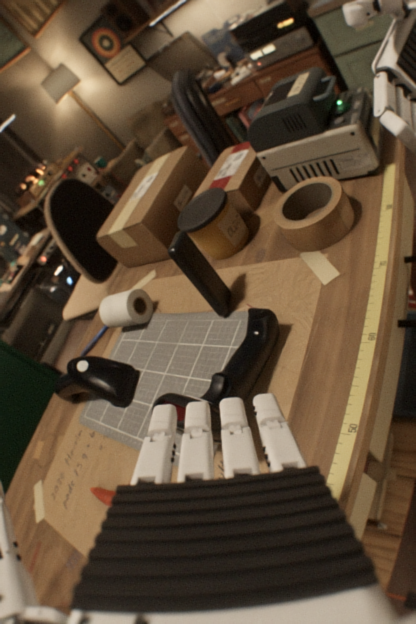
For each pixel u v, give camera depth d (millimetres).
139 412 503
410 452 734
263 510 97
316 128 469
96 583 72
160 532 91
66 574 400
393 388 427
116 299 609
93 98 2945
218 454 389
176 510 102
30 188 2170
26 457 621
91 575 74
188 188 737
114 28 2254
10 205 2482
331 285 433
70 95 2895
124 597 67
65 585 389
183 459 154
